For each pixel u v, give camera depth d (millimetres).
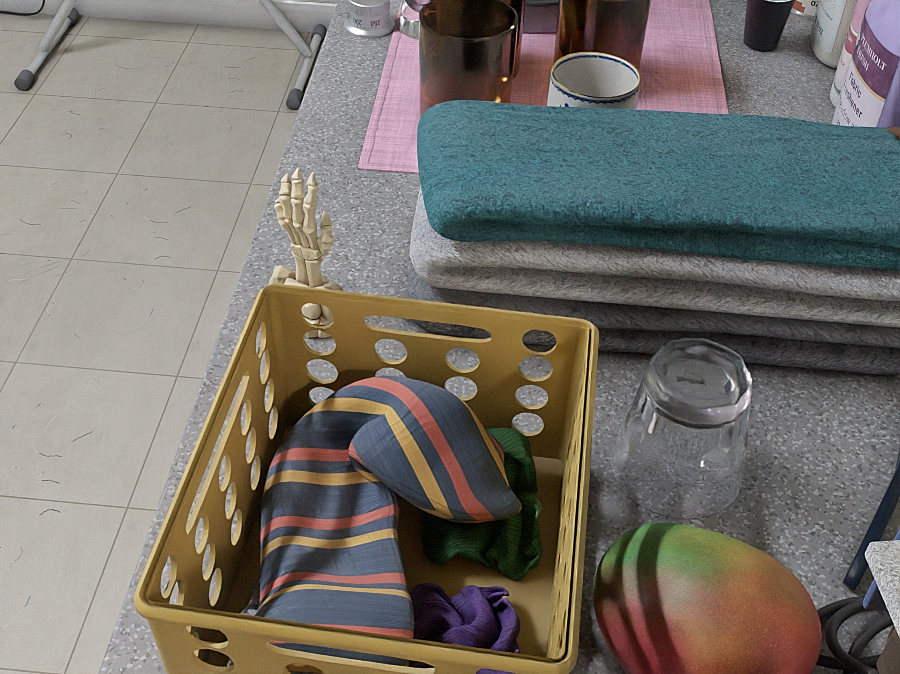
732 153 766
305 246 769
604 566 591
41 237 2315
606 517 683
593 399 593
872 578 656
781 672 536
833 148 771
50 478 1848
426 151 761
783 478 710
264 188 2464
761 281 725
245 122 2658
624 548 588
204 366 2051
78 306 2162
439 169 740
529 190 719
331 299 650
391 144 975
